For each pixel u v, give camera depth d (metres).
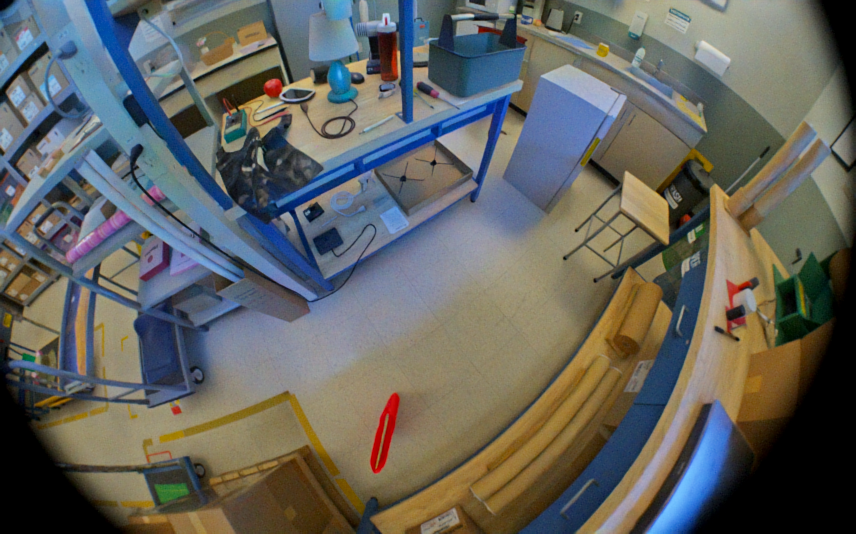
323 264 1.103
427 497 0.423
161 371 0.601
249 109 0.793
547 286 1.175
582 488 0.157
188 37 1.336
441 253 1.350
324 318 1.097
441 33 0.680
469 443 0.679
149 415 0.495
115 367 0.590
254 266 0.714
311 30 0.574
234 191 0.505
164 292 0.637
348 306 1.147
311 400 0.810
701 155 1.095
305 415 0.755
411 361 0.965
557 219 1.469
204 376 0.781
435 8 2.654
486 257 1.322
